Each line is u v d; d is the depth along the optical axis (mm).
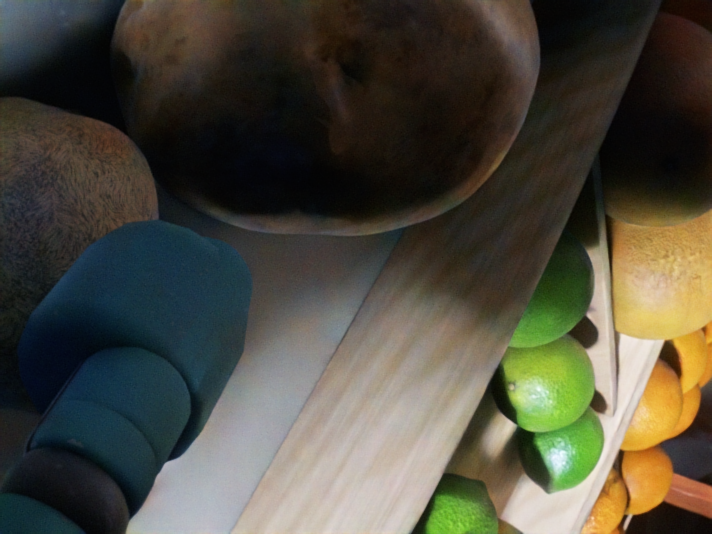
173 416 86
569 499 509
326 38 139
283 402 266
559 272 309
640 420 586
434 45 153
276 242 239
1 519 65
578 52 323
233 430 246
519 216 291
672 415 590
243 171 147
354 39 142
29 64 151
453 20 155
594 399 516
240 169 147
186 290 95
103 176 119
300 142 143
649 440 594
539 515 509
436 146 163
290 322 256
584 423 469
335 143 146
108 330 87
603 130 303
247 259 229
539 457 470
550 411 387
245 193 150
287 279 248
